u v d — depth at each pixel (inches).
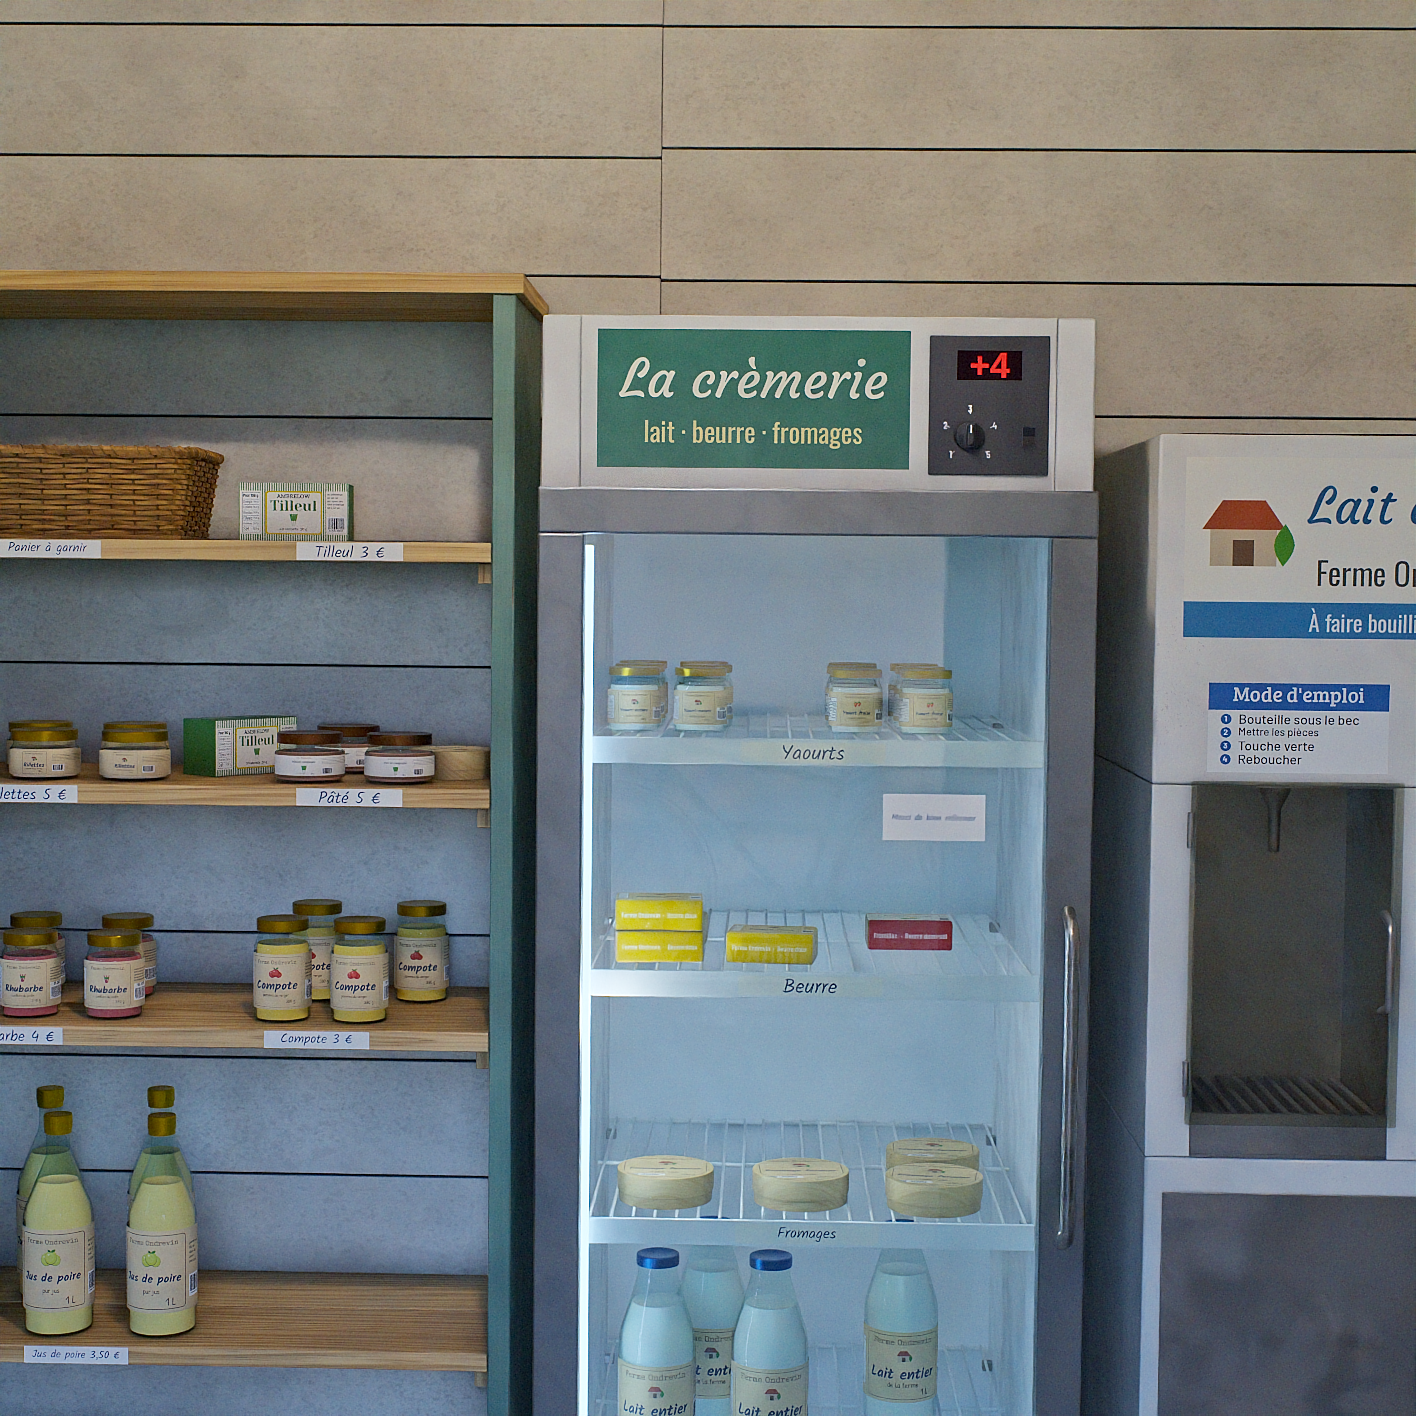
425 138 124.02
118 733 114.39
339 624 125.60
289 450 125.14
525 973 119.92
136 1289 115.90
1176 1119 103.98
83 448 113.96
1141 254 123.31
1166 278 123.34
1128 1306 108.16
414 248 124.37
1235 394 123.58
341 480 125.15
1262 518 102.39
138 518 114.83
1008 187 123.31
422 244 124.35
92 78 124.34
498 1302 114.28
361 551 112.26
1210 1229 104.09
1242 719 102.90
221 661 125.89
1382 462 102.11
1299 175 122.85
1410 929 103.22
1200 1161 104.05
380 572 125.38
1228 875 111.50
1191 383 123.61
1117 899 112.94
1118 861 112.76
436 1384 127.71
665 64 123.44
